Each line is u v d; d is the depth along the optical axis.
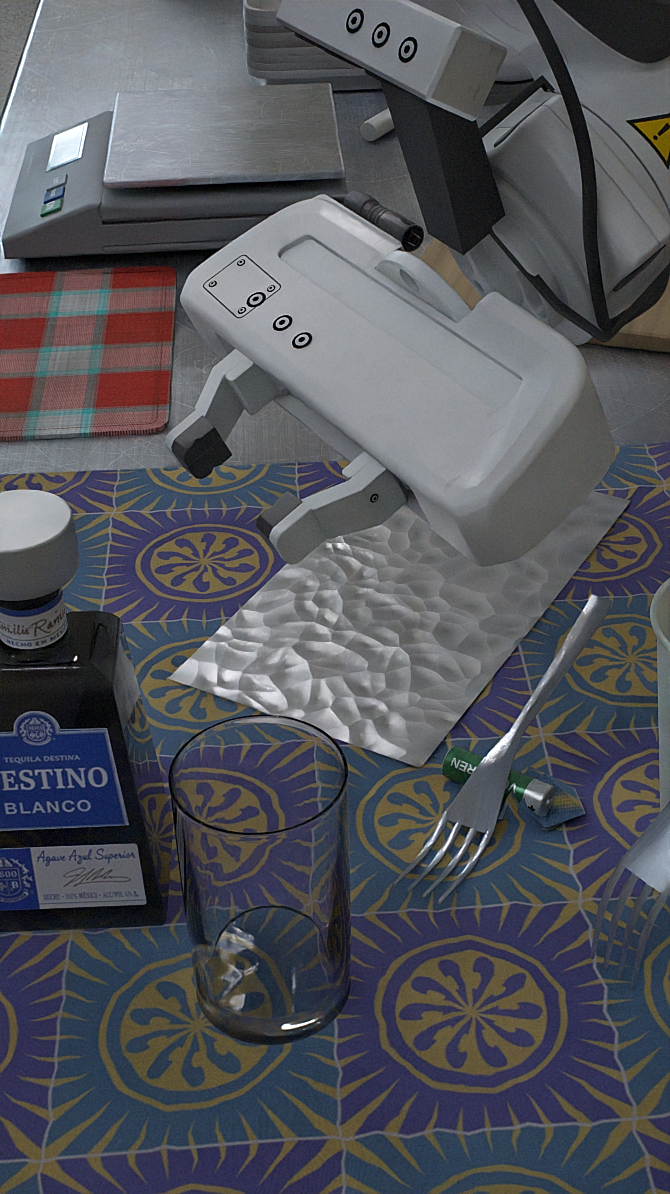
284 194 1.158
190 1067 0.595
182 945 0.643
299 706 0.760
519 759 0.728
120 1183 0.554
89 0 1.735
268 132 1.214
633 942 0.638
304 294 0.637
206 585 0.844
